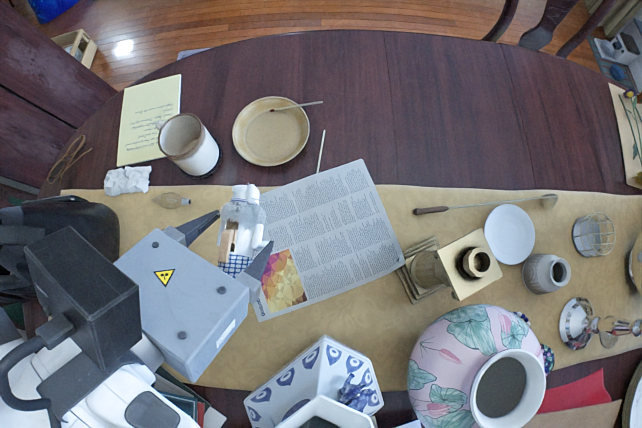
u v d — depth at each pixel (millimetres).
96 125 617
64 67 1054
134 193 577
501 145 596
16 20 769
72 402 127
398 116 609
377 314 527
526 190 571
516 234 547
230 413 491
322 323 525
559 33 1596
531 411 284
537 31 786
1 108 782
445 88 625
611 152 595
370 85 625
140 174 573
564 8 682
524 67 642
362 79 628
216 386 499
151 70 1529
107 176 561
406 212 564
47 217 393
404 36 656
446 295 532
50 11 1606
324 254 550
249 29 1573
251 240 307
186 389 491
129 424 142
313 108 614
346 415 220
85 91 1195
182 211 568
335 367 330
